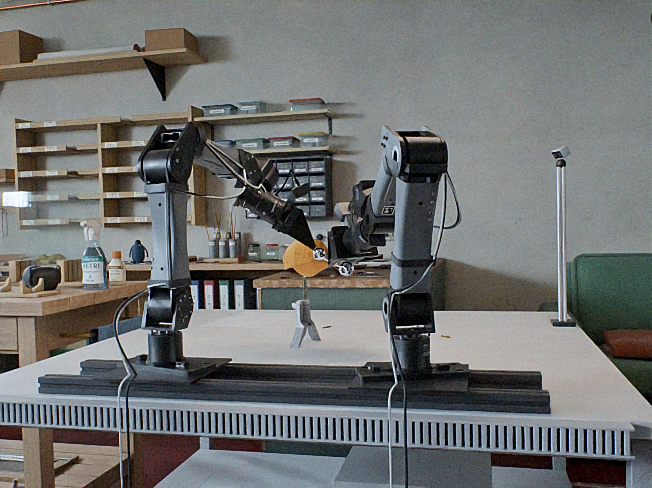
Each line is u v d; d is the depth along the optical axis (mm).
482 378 1142
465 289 3353
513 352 1455
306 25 3495
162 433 1097
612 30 3136
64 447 2440
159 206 1210
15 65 3635
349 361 1405
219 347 1601
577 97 3186
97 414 1124
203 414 1082
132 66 3678
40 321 1879
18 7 3874
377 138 3429
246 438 1106
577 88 3185
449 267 3368
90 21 3802
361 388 1044
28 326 1862
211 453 2250
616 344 2676
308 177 3369
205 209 3658
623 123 3142
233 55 3600
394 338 1110
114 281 2272
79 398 1165
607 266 2946
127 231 3801
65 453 2375
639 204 3140
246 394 1108
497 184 3294
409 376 1082
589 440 943
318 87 3493
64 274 2305
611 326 2902
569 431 949
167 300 1200
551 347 1500
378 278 2280
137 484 2381
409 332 1096
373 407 1056
